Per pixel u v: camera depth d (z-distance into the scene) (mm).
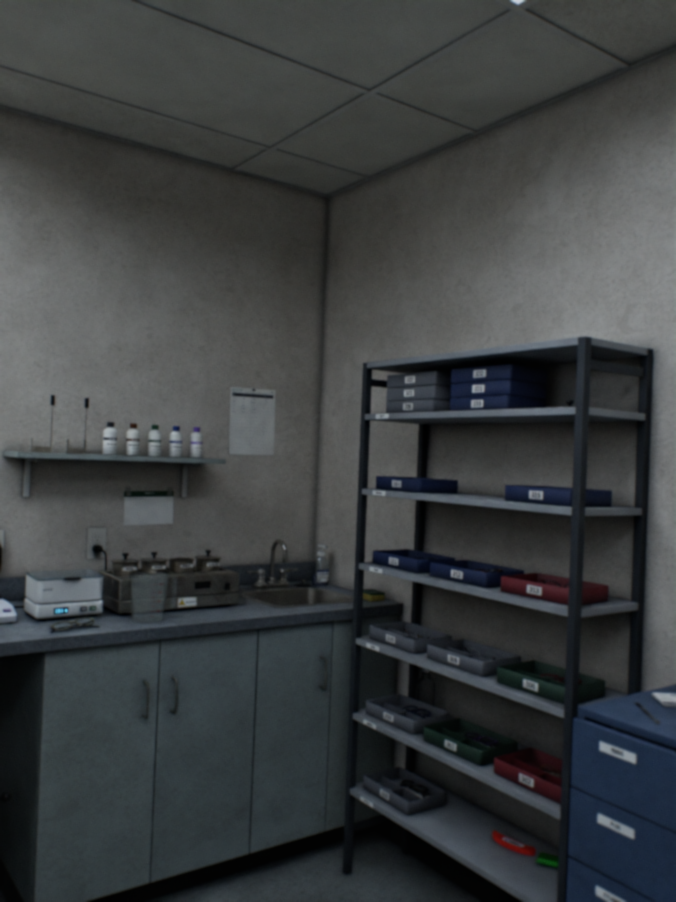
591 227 2387
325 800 2844
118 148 2981
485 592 2273
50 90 2592
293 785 2764
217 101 2624
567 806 2014
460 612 2772
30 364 2808
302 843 2891
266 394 3369
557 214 2494
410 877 2754
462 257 2833
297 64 2345
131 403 3026
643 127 2256
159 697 2470
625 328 2278
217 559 2876
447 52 2240
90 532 2936
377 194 3252
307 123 2769
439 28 2127
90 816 2349
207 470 3215
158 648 2466
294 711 2761
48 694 2273
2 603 2490
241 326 3296
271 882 2685
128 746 2414
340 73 2399
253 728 2667
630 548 2237
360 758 2933
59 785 2295
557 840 2401
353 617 2775
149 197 3055
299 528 3477
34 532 2825
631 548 2234
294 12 2078
